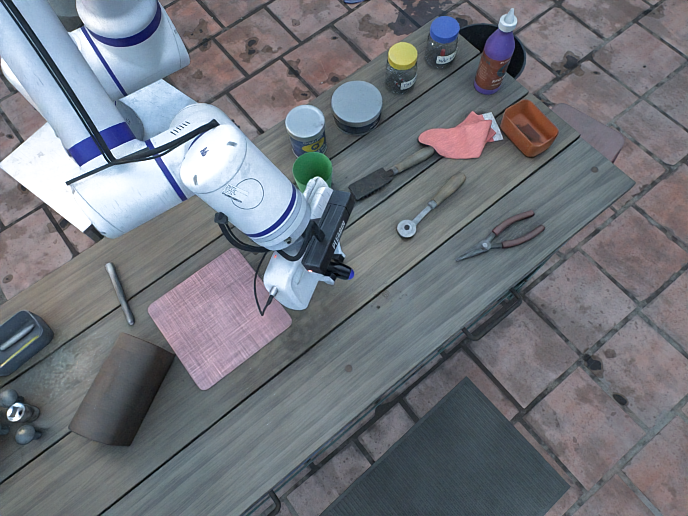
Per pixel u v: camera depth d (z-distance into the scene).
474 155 1.070
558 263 1.767
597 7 2.170
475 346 1.671
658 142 1.923
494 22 2.168
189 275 1.004
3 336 0.956
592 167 1.057
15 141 2.034
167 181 0.712
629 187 1.039
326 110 1.137
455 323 0.950
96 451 0.892
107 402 0.829
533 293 1.729
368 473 1.540
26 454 0.895
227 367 0.933
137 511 0.855
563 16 2.161
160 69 1.160
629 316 1.691
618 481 1.513
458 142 1.087
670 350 1.644
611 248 1.777
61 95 0.659
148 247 1.030
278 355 0.940
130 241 1.036
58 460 0.889
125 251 1.029
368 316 0.961
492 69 1.060
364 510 1.505
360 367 0.926
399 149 1.092
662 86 2.013
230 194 0.634
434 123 1.113
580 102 2.002
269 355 0.941
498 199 1.043
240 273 1.000
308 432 0.889
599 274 1.745
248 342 0.949
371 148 1.096
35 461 0.890
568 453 1.545
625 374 1.622
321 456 1.566
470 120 1.101
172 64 1.167
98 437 0.815
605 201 1.029
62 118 0.668
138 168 0.700
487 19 2.172
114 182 0.694
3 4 0.602
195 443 0.890
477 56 1.175
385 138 1.104
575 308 1.704
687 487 1.502
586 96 2.011
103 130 0.683
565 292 1.726
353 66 2.111
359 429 1.592
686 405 1.583
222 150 0.616
